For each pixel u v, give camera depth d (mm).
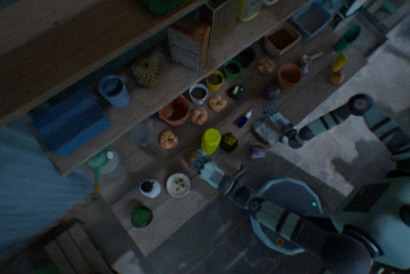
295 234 533
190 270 1690
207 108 1186
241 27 839
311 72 1287
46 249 1575
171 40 678
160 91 748
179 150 1116
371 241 682
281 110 1211
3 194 940
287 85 1149
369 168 1997
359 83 2227
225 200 1843
